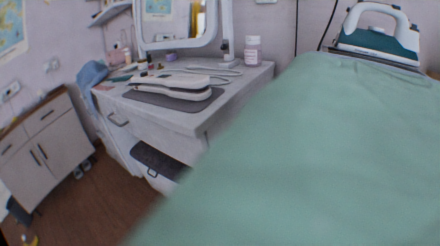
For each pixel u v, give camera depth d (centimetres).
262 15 58.4
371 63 27.2
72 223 48.4
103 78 61.3
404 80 18.7
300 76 14.1
